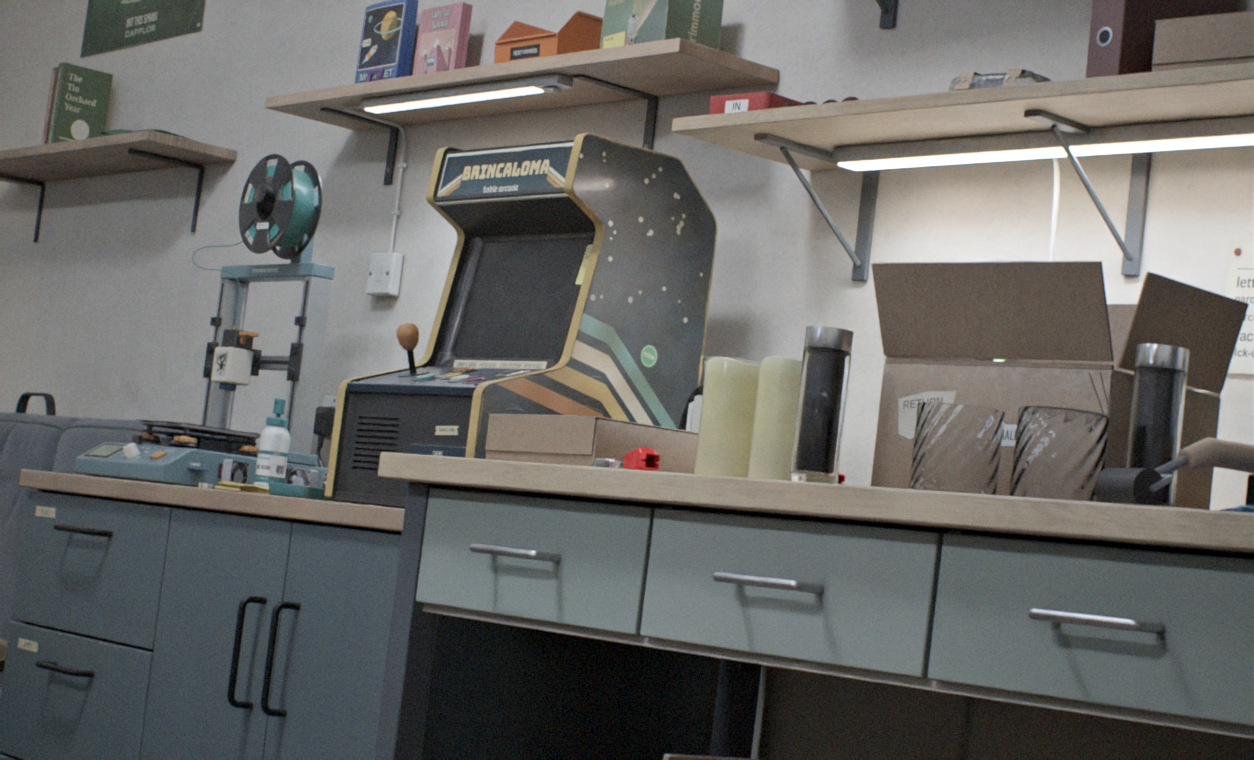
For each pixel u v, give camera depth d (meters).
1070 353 2.159
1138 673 1.934
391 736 2.706
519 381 2.955
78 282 4.774
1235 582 1.875
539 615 2.535
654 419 3.101
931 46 3.058
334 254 4.062
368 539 2.973
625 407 3.068
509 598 2.579
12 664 3.663
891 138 2.900
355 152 4.059
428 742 2.865
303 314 3.672
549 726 2.986
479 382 2.963
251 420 4.190
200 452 3.545
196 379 4.357
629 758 3.074
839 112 2.805
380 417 3.098
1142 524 1.915
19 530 4.346
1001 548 2.064
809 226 3.183
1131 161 2.782
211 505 3.252
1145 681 1.927
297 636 3.064
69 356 4.757
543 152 3.081
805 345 2.269
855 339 3.087
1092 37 2.572
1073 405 2.154
